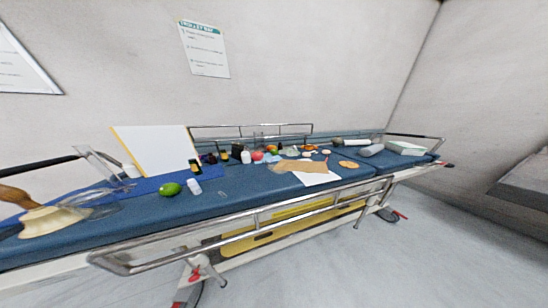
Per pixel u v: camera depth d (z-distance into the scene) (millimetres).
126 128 394
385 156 711
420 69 1138
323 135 1185
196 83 689
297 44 766
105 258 224
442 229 866
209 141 767
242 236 337
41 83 513
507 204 869
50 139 602
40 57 487
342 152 805
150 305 524
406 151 719
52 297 551
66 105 568
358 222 647
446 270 634
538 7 677
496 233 832
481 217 967
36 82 508
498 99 828
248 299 539
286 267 654
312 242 784
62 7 454
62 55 502
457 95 977
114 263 236
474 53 876
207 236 319
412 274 619
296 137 1086
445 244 764
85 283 597
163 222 290
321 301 531
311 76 892
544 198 553
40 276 221
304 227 725
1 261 213
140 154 437
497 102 833
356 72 1002
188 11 558
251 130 933
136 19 521
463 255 702
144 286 584
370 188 533
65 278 236
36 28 456
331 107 1084
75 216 273
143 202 332
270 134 1005
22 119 544
